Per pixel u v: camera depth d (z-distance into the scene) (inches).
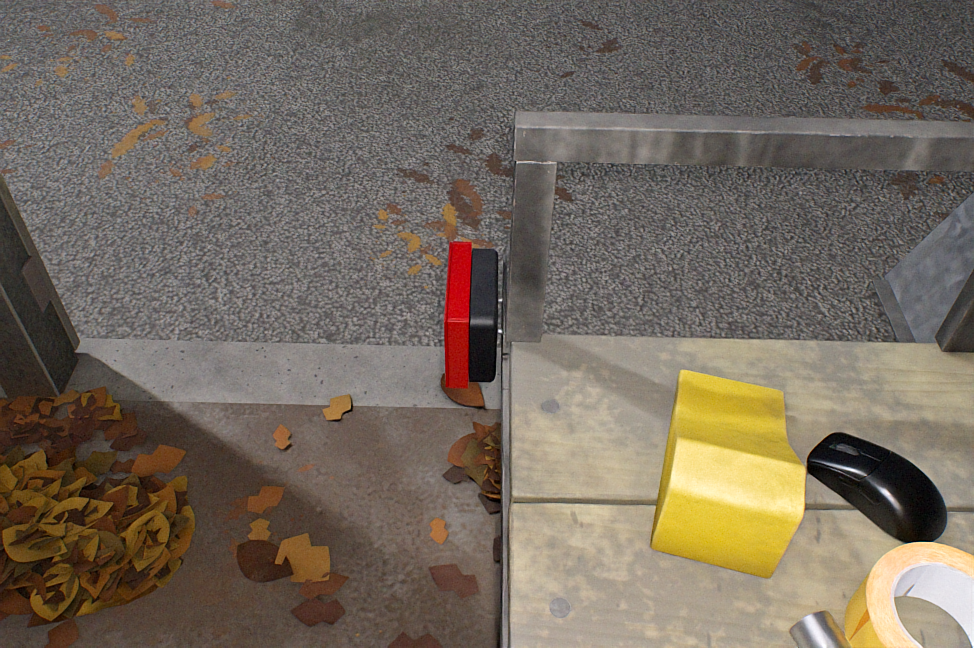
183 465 53.00
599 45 95.63
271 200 75.26
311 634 45.69
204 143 81.09
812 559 28.01
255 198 75.42
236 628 45.85
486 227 73.22
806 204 76.25
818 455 30.07
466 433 55.11
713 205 75.91
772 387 33.13
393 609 46.75
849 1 104.36
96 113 84.31
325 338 63.90
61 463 51.45
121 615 46.23
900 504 27.99
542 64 92.49
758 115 86.24
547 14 100.56
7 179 76.67
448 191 76.62
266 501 51.21
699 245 72.09
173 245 70.87
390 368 58.83
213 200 75.11
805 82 90.88
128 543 48.46
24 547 47.83
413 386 57.76
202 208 74.31
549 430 31.49
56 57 91.65
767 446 27.74
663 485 27.56
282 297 66.84
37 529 48.58
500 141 82.22
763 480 25.42
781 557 26.43
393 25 98.00
